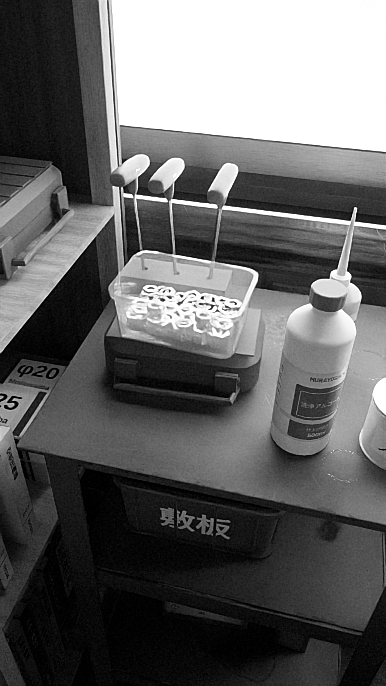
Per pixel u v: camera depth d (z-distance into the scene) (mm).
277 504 594
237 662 1082
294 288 965
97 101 773
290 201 930
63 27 751
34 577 911
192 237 963
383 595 688
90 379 736
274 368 762
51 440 652
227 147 946
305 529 895
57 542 972
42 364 1055
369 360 780
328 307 530
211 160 966
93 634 973
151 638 1114
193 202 934
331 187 930
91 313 1053
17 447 644
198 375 698
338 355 548
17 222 702
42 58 783
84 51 736
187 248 979
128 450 643
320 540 880
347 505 590
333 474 622
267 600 802
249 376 694
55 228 751
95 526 890
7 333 609
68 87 800
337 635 783
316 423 606
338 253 917
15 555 803
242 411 696
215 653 1094
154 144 973
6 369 1119
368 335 826
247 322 731
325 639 798
